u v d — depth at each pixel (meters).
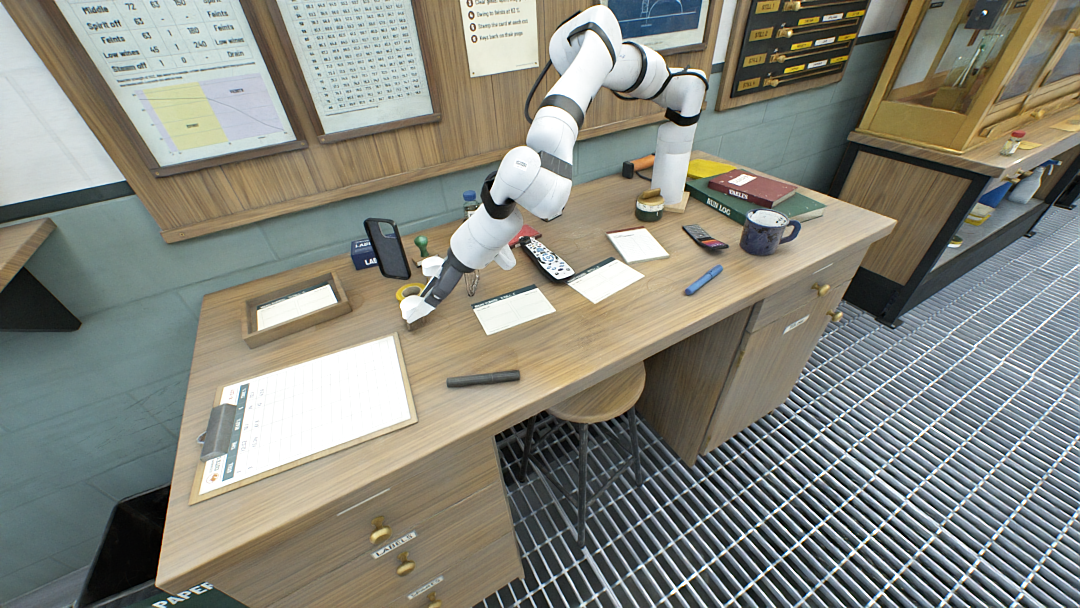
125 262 0.857
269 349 0.786
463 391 0.678
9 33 0.626
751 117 1.577
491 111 1.044
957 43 1.781
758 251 0.926
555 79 1.082
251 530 0.520
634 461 1.316
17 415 0.907
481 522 0.847
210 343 0.810
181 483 0.577
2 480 0.963
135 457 1.097
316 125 0.864
